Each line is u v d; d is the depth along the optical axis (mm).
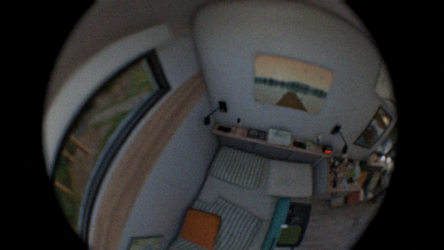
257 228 768
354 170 562
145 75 9223
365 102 306
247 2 328
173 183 759
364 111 350
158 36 322
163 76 531
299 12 250
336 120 607
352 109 441
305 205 811
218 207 978
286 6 259
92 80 153
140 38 254
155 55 433
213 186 1230
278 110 852
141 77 9294
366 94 267
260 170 1167
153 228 526
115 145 353
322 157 1001
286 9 276
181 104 717
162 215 638
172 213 760
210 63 762
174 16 361
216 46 637
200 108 947
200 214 873
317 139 830
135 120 435
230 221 840
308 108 680
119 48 199
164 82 551
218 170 1239
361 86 277
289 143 910
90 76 141
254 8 349
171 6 267
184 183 903
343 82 384
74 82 88
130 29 215
